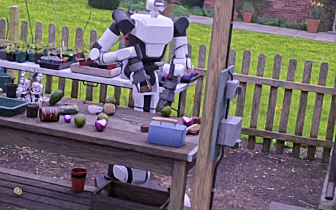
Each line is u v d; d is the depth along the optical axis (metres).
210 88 3.333
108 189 4.099
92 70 5.615
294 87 6.269
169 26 4.310
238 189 5.386
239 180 5.617
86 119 3.897
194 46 14.168
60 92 4.153
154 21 4.267
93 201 3.871
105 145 3.582
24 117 3.788
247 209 4.951
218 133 3.316
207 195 3.438
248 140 6.518
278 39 17.347
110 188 4.132
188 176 5.583
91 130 3.667
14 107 3.769
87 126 3.742
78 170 4.250
